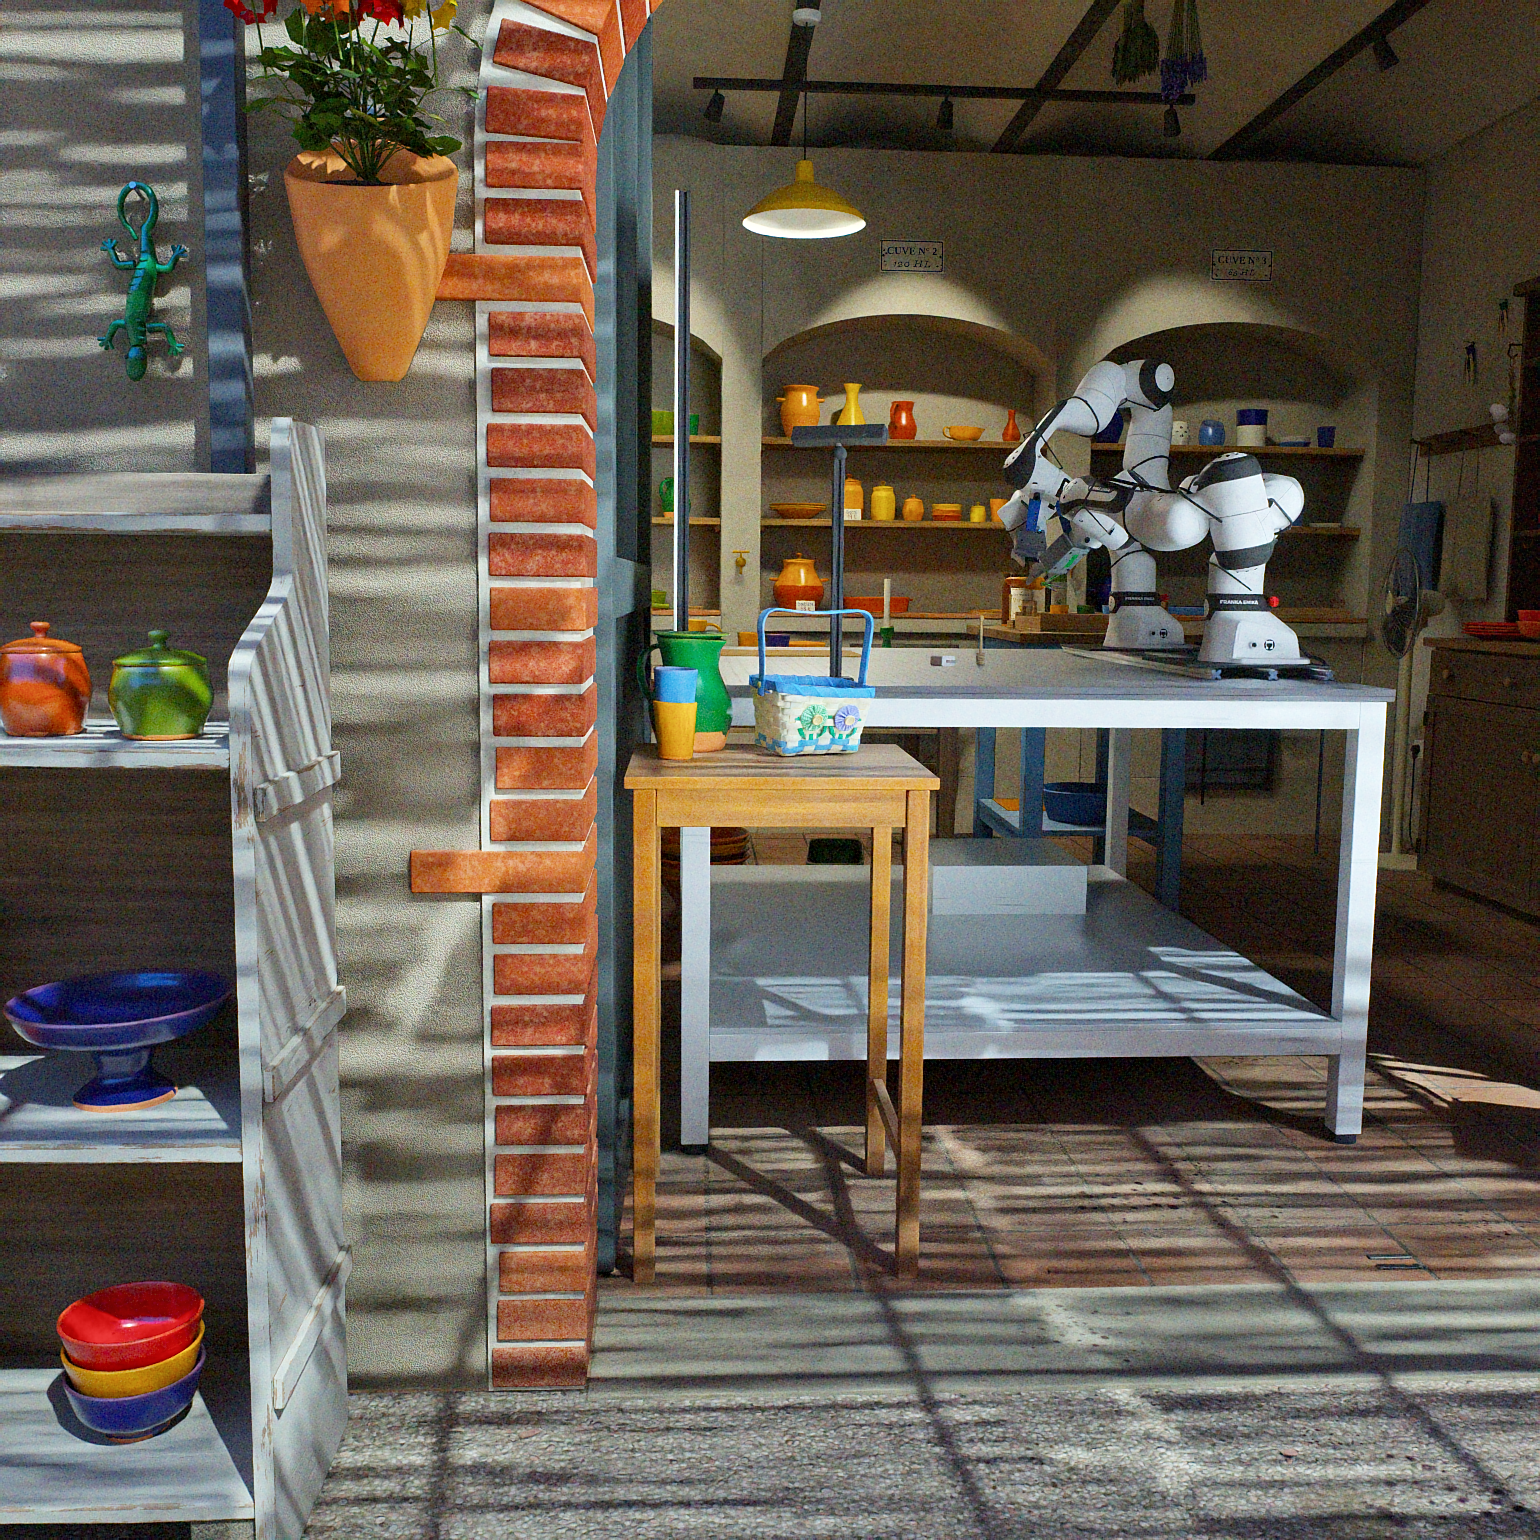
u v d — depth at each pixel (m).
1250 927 4.596
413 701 1.816
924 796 2.156
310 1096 1.652
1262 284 6.091
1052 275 6.035
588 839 1.928
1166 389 3.675
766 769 2.215
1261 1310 2.148
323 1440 1.714
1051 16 4.700
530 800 1.828
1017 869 3.641
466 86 1.738
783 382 6.387
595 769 2.136
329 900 1.737
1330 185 6.062
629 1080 2.699
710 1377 1.950
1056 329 6.062
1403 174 6.071
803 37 4.740
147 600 1.703
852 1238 2.375
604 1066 2.187
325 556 1.710
